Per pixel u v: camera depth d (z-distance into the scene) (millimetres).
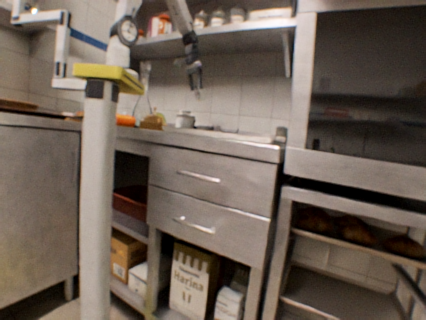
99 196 650
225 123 1386
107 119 639
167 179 857
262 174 671
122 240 1141
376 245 693
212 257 927
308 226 764
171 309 1004
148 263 955
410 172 514
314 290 838
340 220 830
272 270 711
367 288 868
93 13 1702
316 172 636
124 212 1177
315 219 759
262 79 1257
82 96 1730
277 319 842
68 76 1601
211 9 1407
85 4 1629
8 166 852
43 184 993
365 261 1009
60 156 1055
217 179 705
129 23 739
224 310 865
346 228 714
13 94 1291
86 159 639
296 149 665
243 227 707
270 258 1261
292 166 672
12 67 1265
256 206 683
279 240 698
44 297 1195
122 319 1163
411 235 786
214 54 1393
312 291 831
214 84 1415
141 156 1757
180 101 1553
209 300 955
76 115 1443
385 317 700
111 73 606
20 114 917
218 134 775
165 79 1617
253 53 1278
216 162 749
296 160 666
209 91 1435
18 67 1294
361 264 1019
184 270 959
